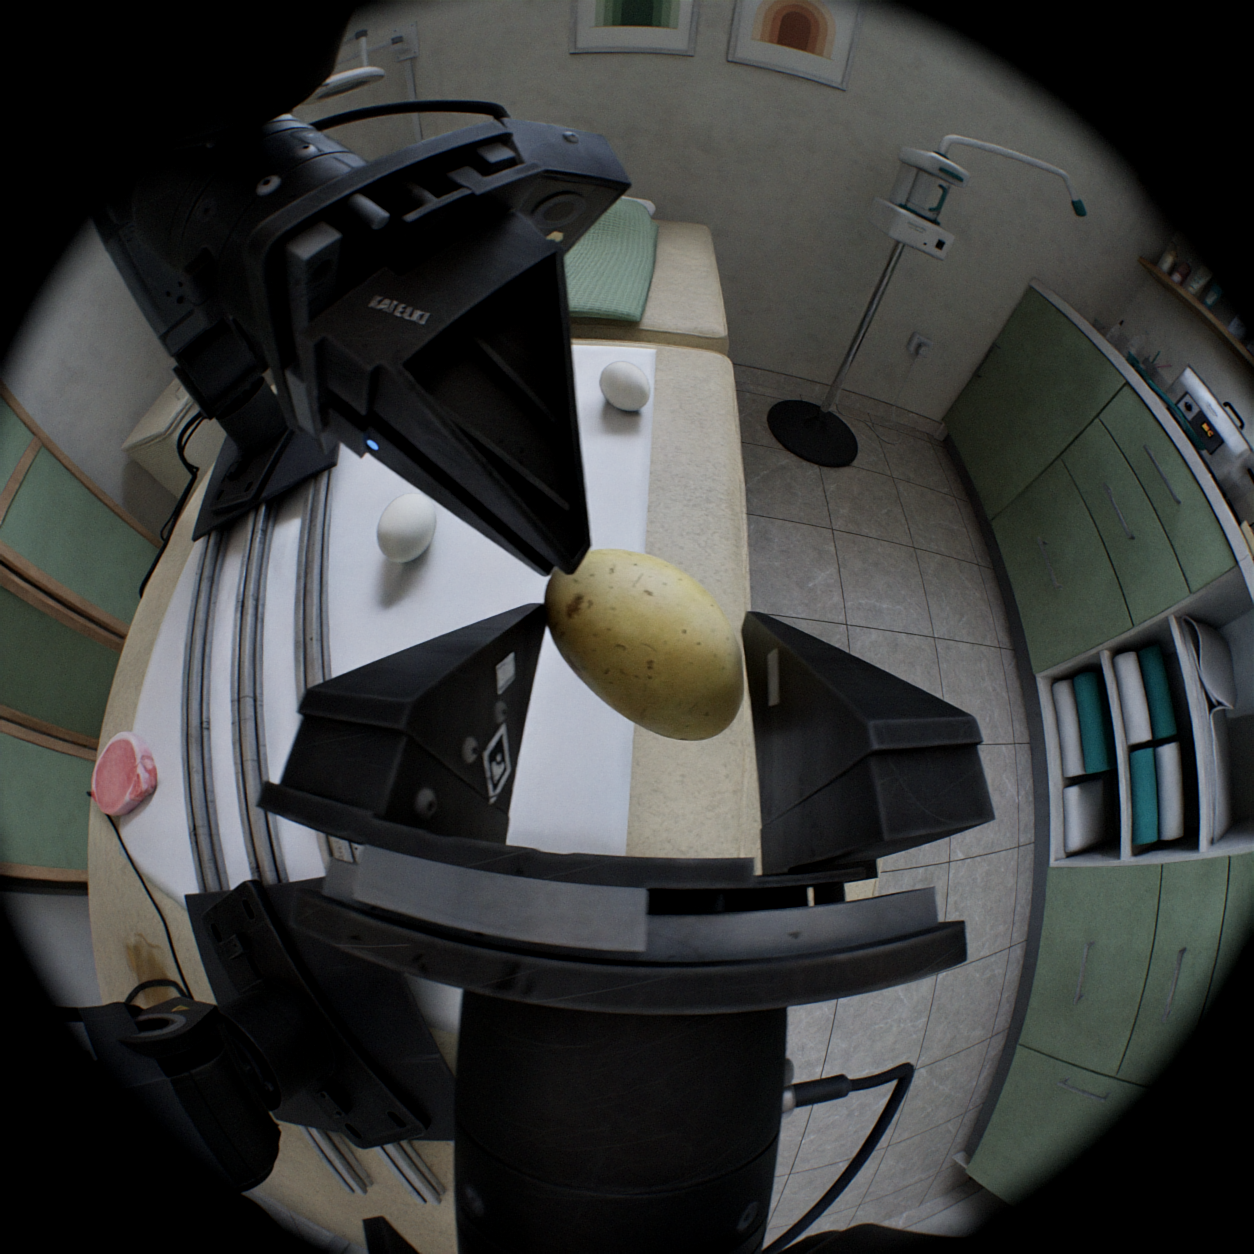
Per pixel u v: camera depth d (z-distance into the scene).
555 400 0.106
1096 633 0.676
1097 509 0.653
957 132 0.321
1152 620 0.491
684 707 0.135
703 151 0.641
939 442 1.444
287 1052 0.087
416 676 0.071
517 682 0.119
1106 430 0.566
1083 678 0.746
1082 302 0.588
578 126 0.579
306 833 0.198
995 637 1.071
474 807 0.086
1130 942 0.311
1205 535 0.303
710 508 0.308
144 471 0.687
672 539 0.294
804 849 0.077
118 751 0.175
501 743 0.105
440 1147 0.115
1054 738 0.821
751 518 1.168
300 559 0.250
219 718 0.218
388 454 0.105
